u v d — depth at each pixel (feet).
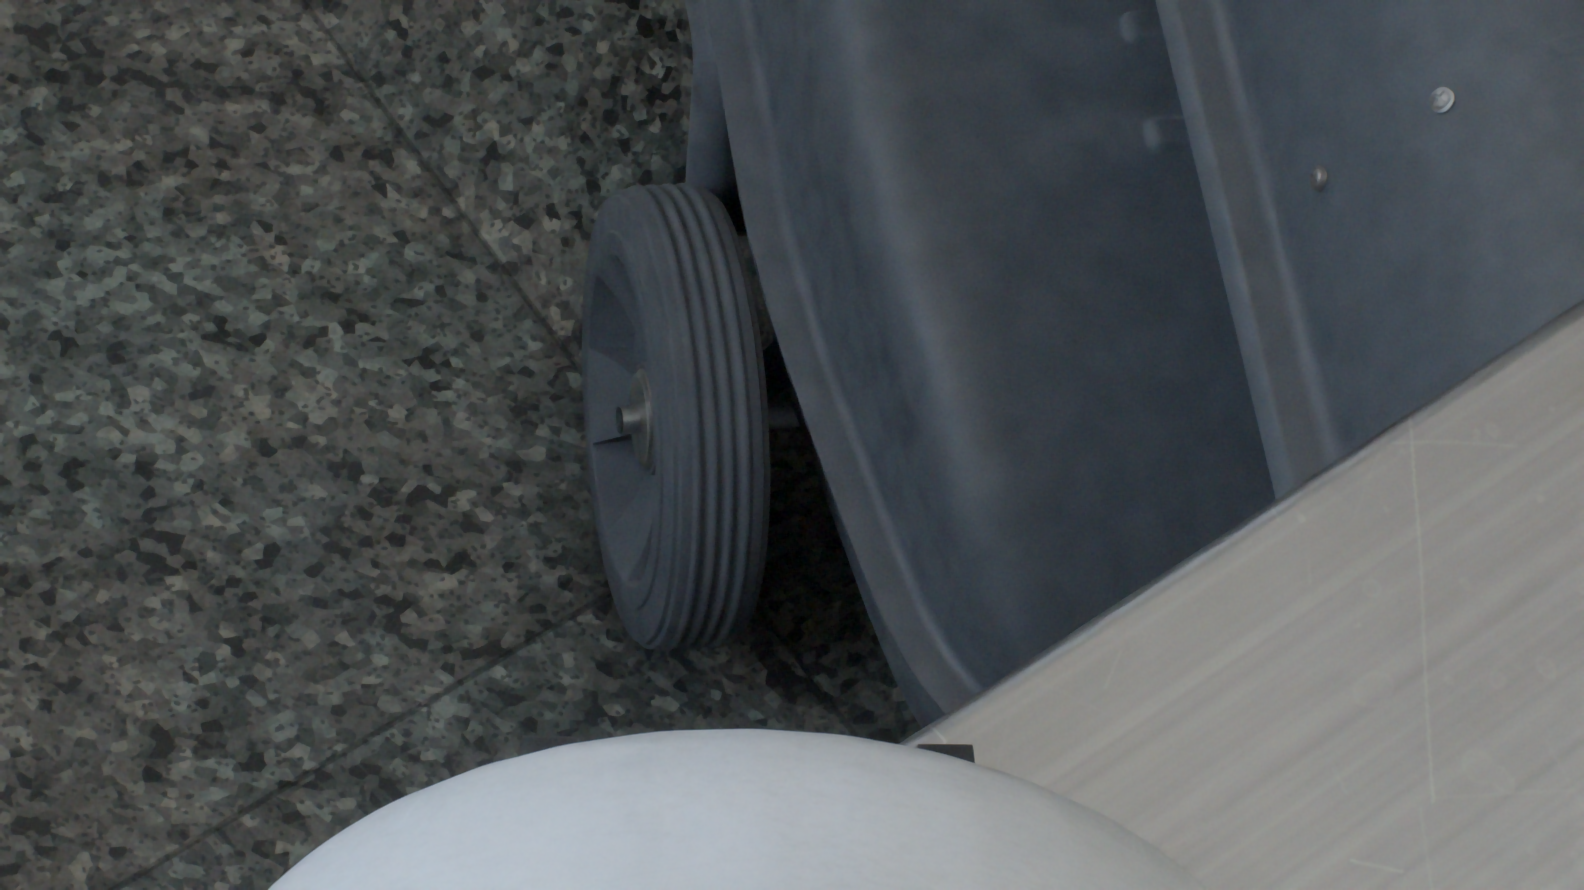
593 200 4.903
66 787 4.396
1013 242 3.994
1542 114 3.334
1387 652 1.585
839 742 0.758
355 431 4.684
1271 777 1.548
